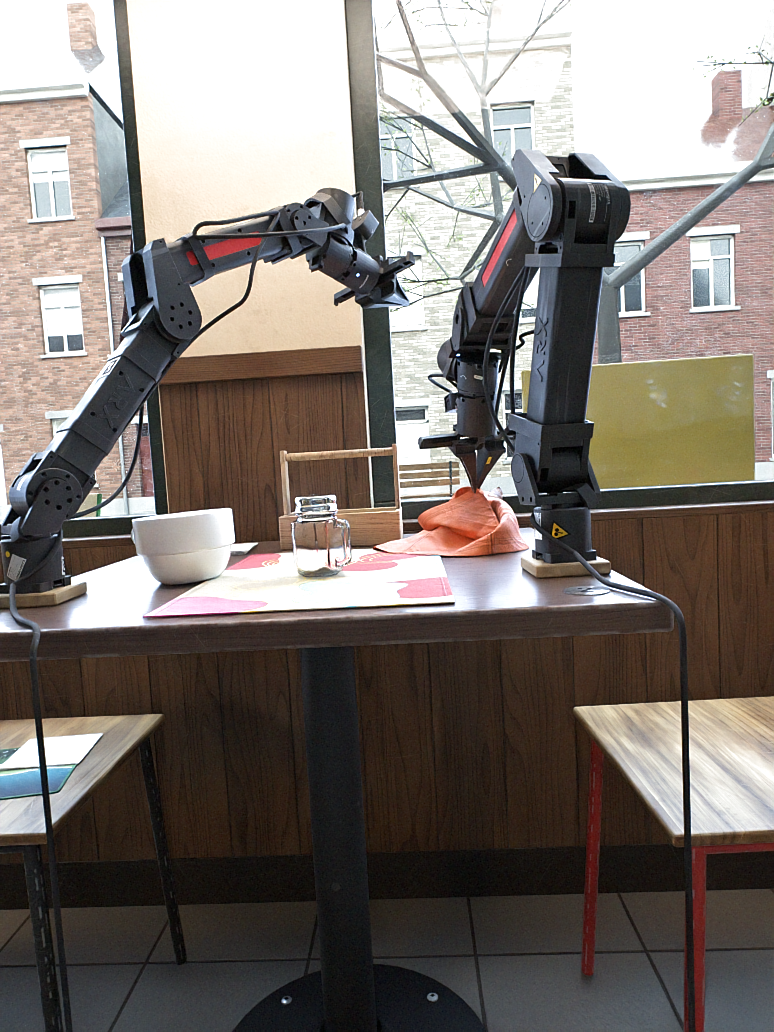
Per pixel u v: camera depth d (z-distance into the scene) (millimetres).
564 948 1239
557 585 691
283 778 1400
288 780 1400
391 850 1403
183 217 1318
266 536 1361
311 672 934
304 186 1303
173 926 1229
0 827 836
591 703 1360
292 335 1327
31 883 833
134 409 825
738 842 733
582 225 672
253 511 1358
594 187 667
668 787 839
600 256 682
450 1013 1094
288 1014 1107
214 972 1229
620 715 1078
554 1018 1086
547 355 720
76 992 1200
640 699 1355
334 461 1343
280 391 1337
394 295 1109
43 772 594
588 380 734
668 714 1071
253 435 1346
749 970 1162
